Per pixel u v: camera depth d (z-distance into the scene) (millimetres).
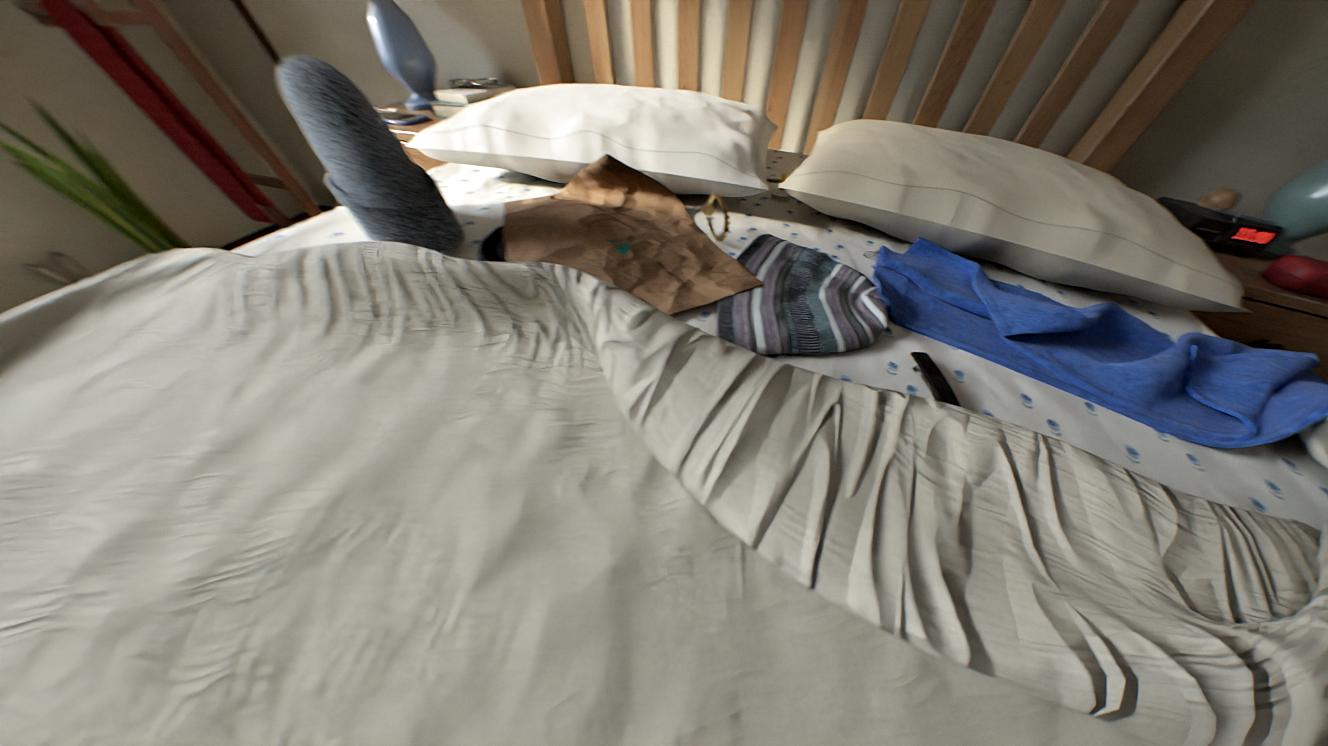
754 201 564
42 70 810
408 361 254
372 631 144
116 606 137
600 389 250
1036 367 322
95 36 726
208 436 200
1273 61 518
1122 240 350
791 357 313
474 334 272
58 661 122
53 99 839
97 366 230
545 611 157
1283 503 236
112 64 783
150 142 1030
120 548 154
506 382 248
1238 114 579
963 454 180
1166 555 139
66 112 864
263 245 376
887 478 173
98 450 187
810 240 479
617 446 220
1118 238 351
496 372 253
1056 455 168
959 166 408
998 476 169
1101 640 102
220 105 935
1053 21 542
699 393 194
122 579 145
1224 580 133
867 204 427
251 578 152
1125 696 93
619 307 227
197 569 152
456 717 128
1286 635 95
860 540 146
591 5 705
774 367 226
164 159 1069
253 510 174
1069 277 397
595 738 128
